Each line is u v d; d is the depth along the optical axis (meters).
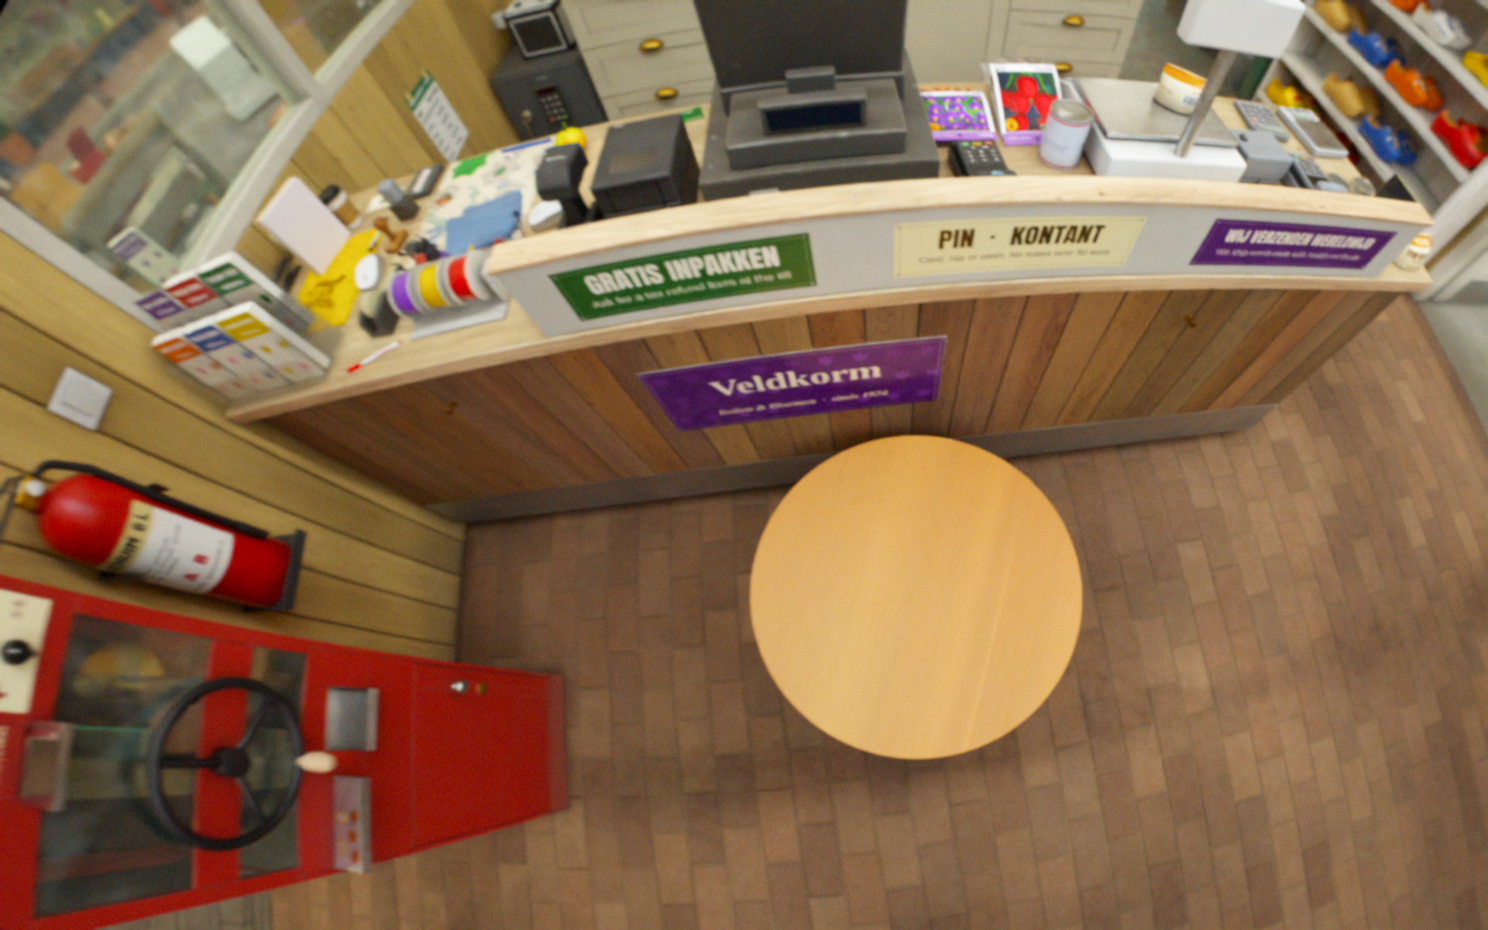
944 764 1.445
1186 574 1.670
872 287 0.887
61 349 0.442
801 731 1.462
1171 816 1.391
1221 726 1.489
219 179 1.941
